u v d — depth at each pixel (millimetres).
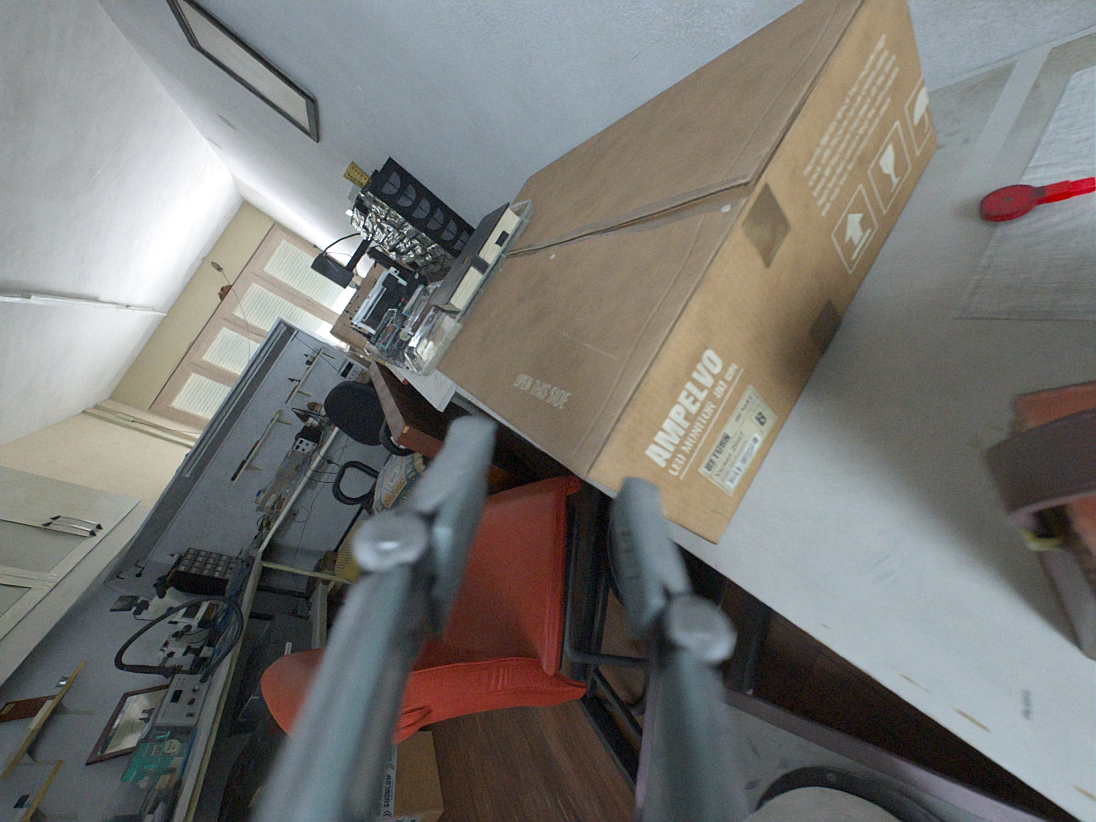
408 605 78
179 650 2233
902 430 359
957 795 272
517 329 567
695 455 374
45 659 2033
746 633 673
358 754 53
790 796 278
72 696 1953
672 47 658
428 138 1344
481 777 1365
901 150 424
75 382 3690
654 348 322
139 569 2772
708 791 65
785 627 936
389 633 66
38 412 3406
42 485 2628
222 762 2032
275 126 2047
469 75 968
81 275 2836
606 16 669
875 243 444
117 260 3138
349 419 2370
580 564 1494
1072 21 421
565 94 866
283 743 1926
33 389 3132
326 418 3279
